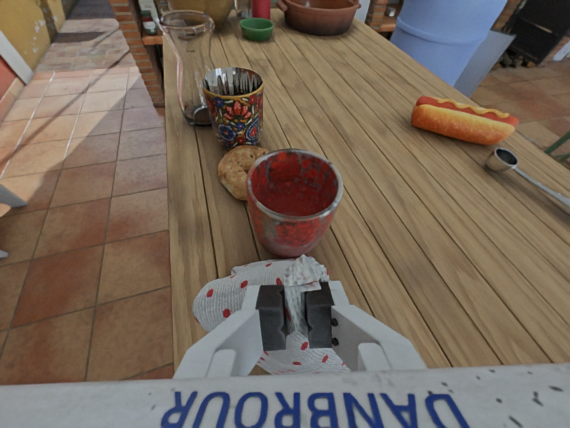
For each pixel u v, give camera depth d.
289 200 0.264
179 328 0.206
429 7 1.085
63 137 1.662
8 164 1.488
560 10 1.855
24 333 0.958
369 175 0.333
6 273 1.093
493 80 2.577
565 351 0.212
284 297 0.087
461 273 0.252
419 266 0.254
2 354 0.913
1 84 1.795
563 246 0.279
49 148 1.590
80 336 0.962
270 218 0.171
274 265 0.110
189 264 0.241
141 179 1.473
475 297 0.237
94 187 1.416
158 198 1.393
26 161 1.510
